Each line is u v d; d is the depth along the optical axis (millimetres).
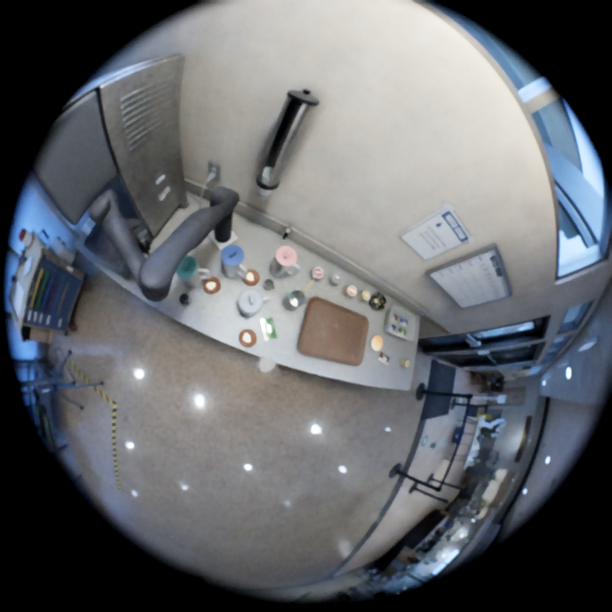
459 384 3278
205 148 516
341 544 892
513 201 316
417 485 1926
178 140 398
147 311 1176
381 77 206
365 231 792
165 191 532
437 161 379
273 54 171
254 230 915
